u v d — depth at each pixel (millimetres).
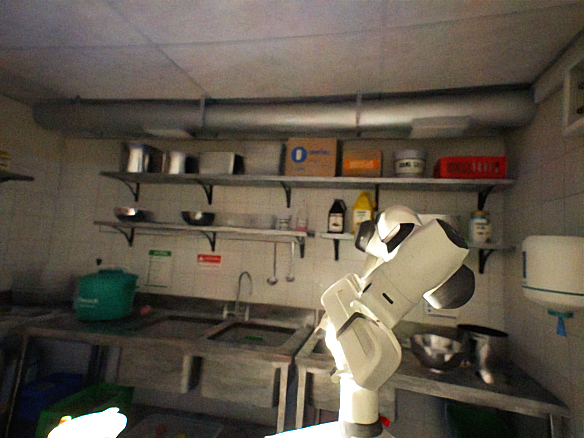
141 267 2778
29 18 1673
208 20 1532
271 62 1822
